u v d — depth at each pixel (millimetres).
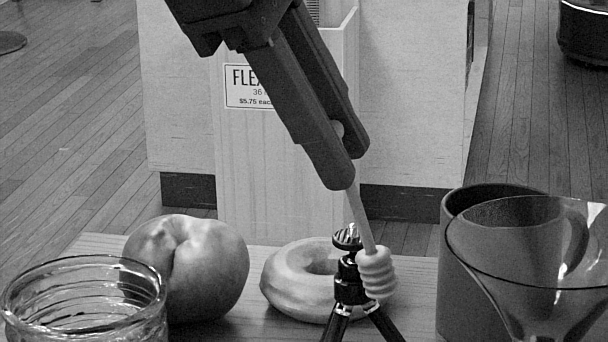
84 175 3130
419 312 847
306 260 864
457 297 751
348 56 2494
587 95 3704
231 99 2510
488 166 3130
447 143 2692
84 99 3774
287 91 558
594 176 3045
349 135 605
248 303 866
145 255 798
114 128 3493
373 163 2751
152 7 2715
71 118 3593
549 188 2974
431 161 2718
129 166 3187
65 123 3549
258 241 2633
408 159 2728
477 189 790
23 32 4653
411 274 905
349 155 615
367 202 2794
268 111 2503
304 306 815
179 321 820
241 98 2504
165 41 2742
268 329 828
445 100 2652
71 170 3168
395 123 2700
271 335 819
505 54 4174
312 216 2579
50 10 5009
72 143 3375
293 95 558
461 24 2575
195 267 791
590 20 3865
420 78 2645
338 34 2403
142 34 2747
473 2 3593
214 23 518
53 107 3703
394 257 935
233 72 2485
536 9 4825
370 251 625
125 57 4244
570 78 3883
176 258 798
